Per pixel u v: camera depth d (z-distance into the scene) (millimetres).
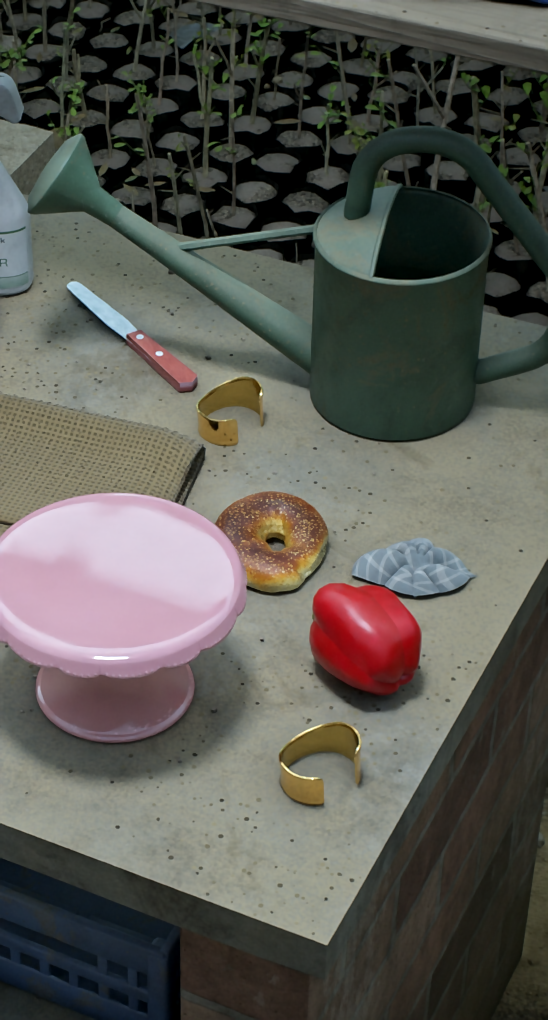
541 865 2703
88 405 2084
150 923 2187
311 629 1788
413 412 1999
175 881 1655
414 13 1773
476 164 1893
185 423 2057
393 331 1945
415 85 4202
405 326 1940
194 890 1648
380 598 1771
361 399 2001
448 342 1961
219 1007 1827
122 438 1999
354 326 1959
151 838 1686
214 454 2021
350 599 1759
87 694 1758
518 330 2140
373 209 1962
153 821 1698
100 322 2181
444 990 2246
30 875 2240
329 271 1951
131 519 1773
